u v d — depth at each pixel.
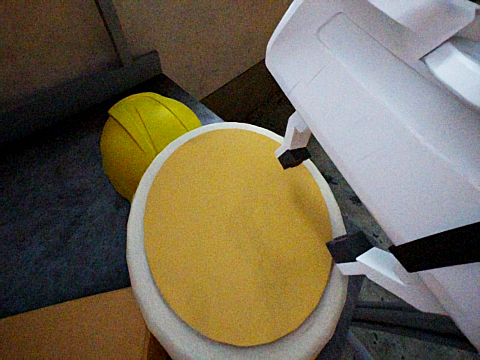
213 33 0.872
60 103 0.533
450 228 0.083
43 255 0.381
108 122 0.392
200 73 0.957
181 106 0.416
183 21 0.729
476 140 0.078
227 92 1.253
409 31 0.081
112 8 0.489
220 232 0.147
